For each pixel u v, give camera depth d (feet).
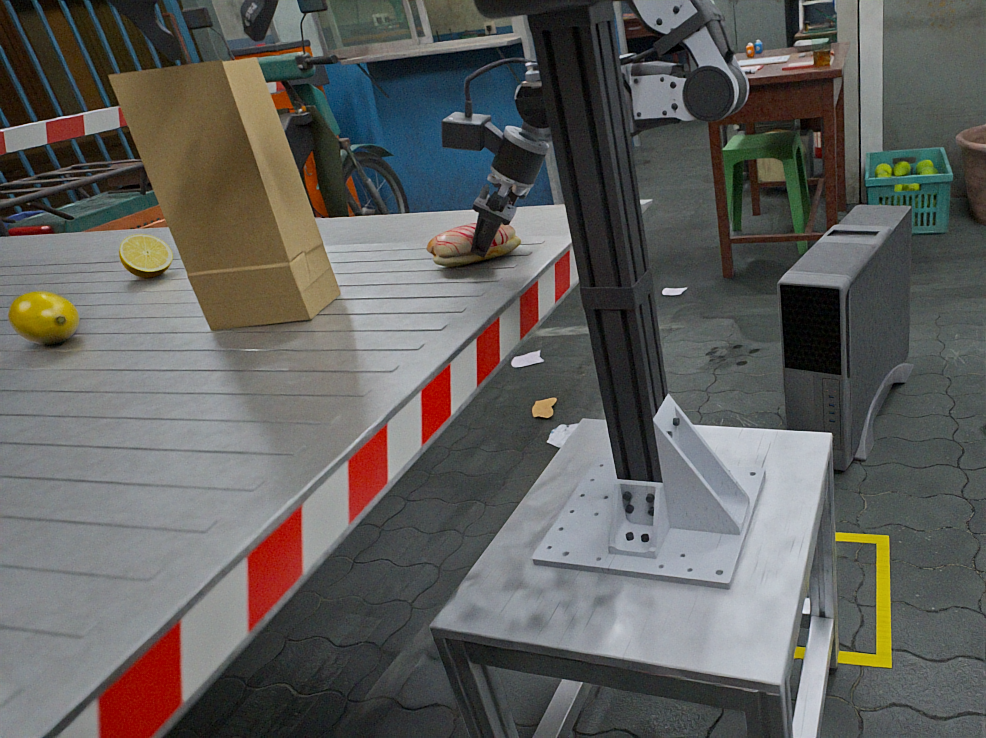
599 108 2.313
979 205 10.399
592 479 3.437
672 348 8.197
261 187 2.555
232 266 2.673
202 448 1.972
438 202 14.962
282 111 10.105
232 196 2.570
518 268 3.014
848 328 5.316
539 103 2.859
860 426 5.938
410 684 4.500
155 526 1.673
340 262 3.395
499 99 13.668
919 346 7.548
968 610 4.490
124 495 1.815
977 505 5.316
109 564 1.567
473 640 2.733
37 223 6.959
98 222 7.158
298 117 9.761
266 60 9.595
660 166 16.454
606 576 2.896
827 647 3.812
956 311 8.164
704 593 2.754
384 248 3.508
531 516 3.291
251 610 1.593
